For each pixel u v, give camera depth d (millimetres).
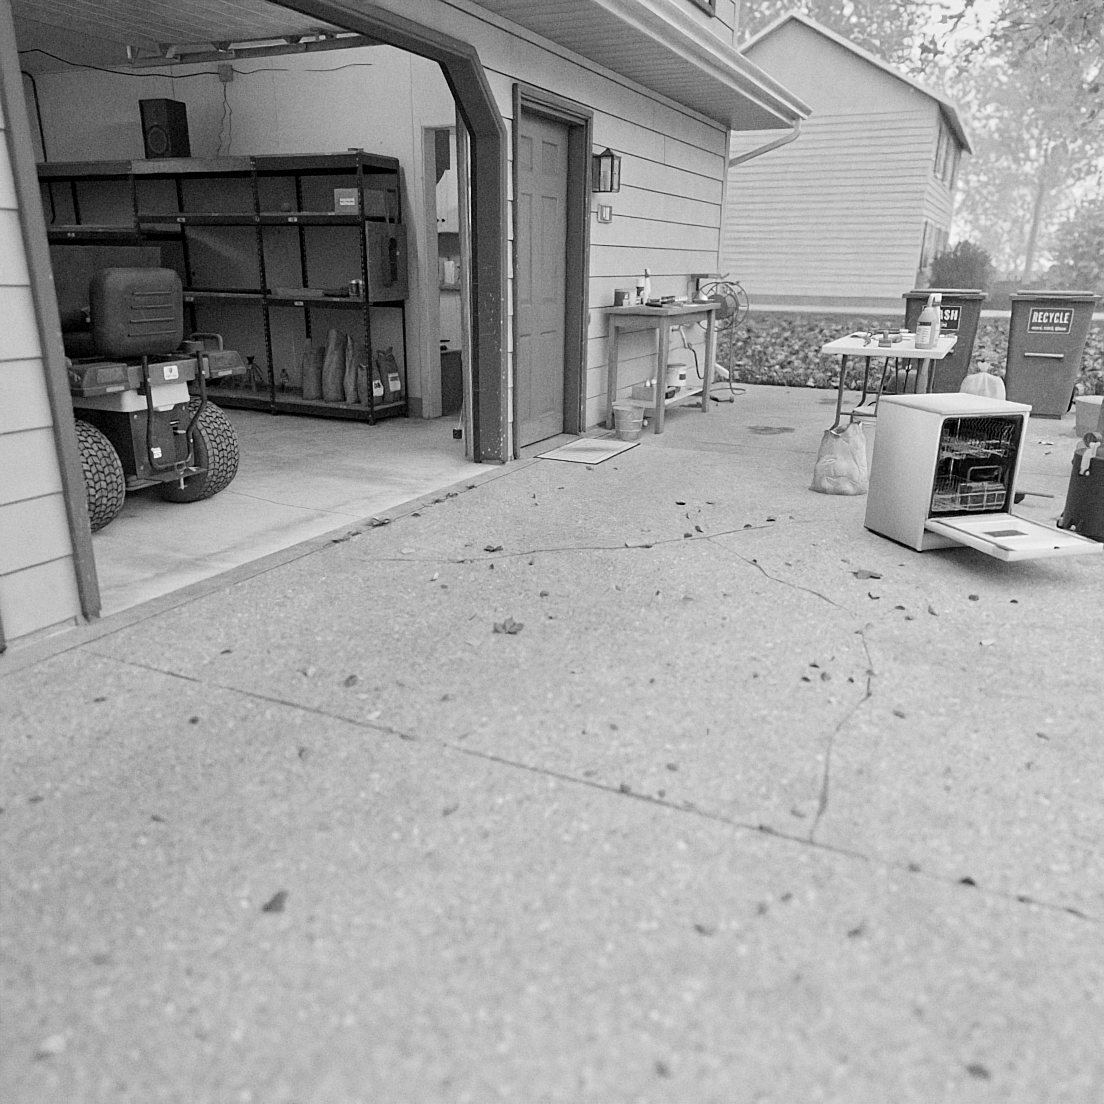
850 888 1790
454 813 2011
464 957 1598
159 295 3925
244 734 2334
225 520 4230
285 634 2957
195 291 7202
